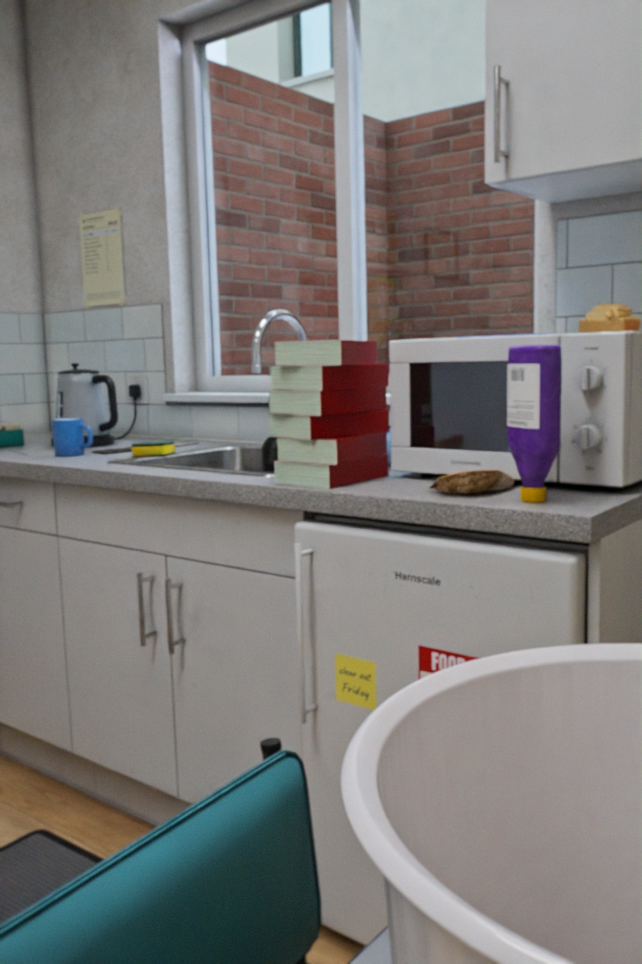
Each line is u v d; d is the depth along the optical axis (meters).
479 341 1.552
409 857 0.270
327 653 1.596
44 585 2.212
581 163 1.524
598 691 0.448
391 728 0.370
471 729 0.424
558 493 1.465
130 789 2.201
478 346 1.554
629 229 1.773
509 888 0.440
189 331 2.708
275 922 0.722
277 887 0.728
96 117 2.749
